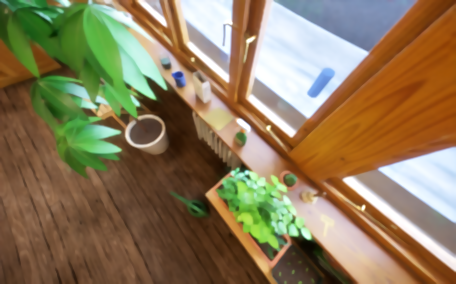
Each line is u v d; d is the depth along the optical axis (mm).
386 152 543
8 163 1733
